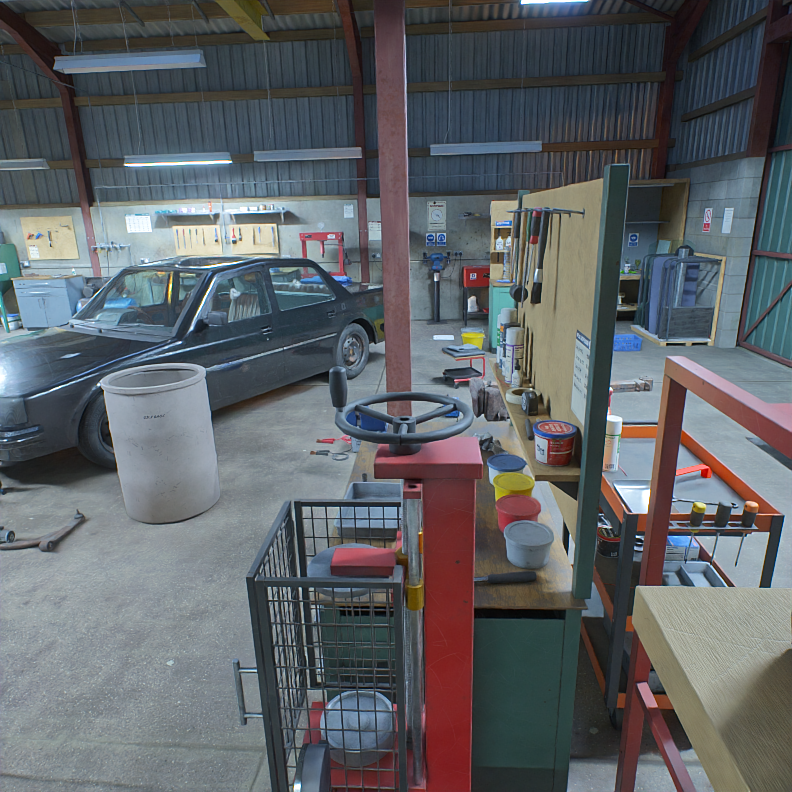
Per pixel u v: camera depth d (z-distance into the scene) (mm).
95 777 1872
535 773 1575
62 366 3947
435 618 1045
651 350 7299
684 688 184
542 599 1423
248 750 1951
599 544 2208
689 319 7437
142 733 2027
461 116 9070
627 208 9063
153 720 2079
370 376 6474
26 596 2796
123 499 3749
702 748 172
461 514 977
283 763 1045
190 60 5715
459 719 1113
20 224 9796
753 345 7106
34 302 9651
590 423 1279
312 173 9445
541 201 1885
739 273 7040
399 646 951
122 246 9798
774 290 6677
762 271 6917
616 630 1818
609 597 1892
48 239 9826
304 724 2044
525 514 1667
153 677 2275
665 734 1359
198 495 3473
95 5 8194
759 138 6581
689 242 8158
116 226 9706
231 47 8976
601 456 1301
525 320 2228
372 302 6426
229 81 9104
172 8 8104
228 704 2138
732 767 155
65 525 3446
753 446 4299
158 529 3370
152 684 2241
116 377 3472
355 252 9592
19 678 2290
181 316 4549
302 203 9405
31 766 1917
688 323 7461
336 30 8729
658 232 9154
